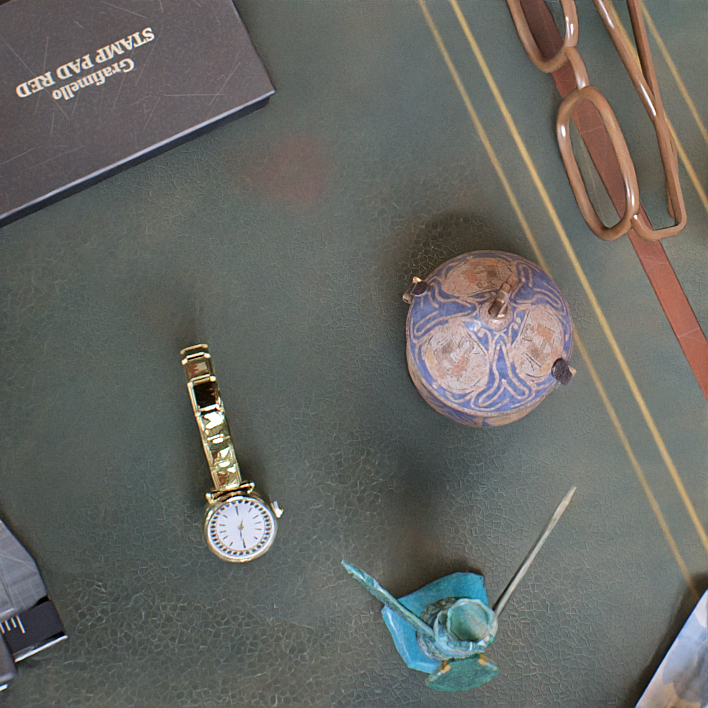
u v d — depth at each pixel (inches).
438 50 30.17
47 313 28.55
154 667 27.27
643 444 28.70
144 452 28.10
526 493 28.36
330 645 27.54
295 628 27.57
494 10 30.43
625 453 28.64
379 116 29.80
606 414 28.78
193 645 27.39
